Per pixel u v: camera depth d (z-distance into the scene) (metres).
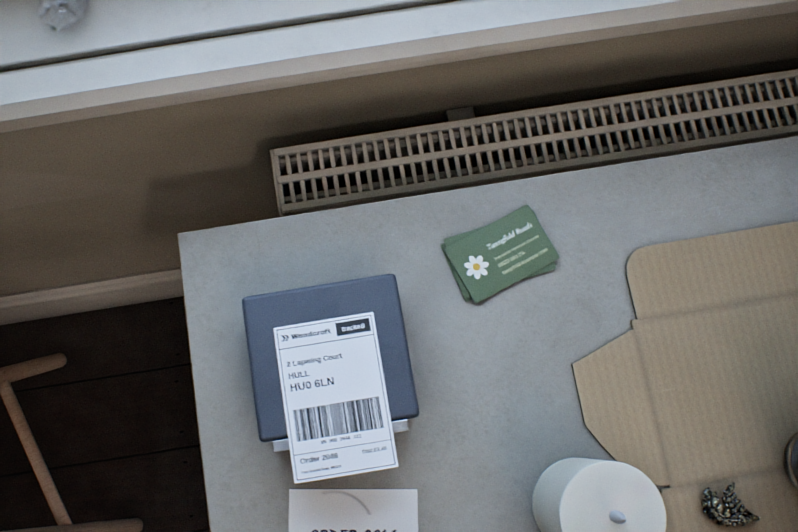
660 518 0.495
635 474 0.503
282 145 0.811
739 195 0.651
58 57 0.566
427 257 0.643
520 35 0.568
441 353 0.625
